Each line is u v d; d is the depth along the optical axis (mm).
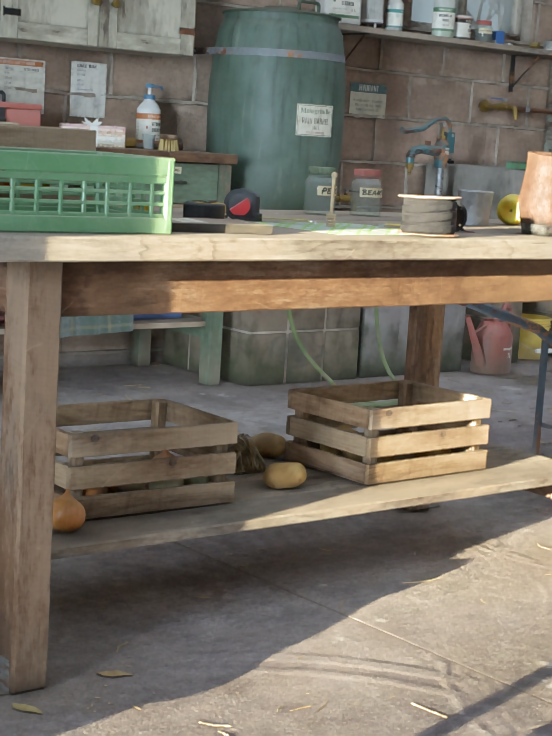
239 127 5773
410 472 3314
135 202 2526
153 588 3159
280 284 2766
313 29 5741
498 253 3016
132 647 2793
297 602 3125
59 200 2444
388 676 2725
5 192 2659
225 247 2580
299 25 5722
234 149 5798
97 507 2818
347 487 3218
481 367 6433
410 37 6533
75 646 2780
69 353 5945
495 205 6653
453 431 3384
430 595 3231
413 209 2957
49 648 2761
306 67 5732
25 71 5618
